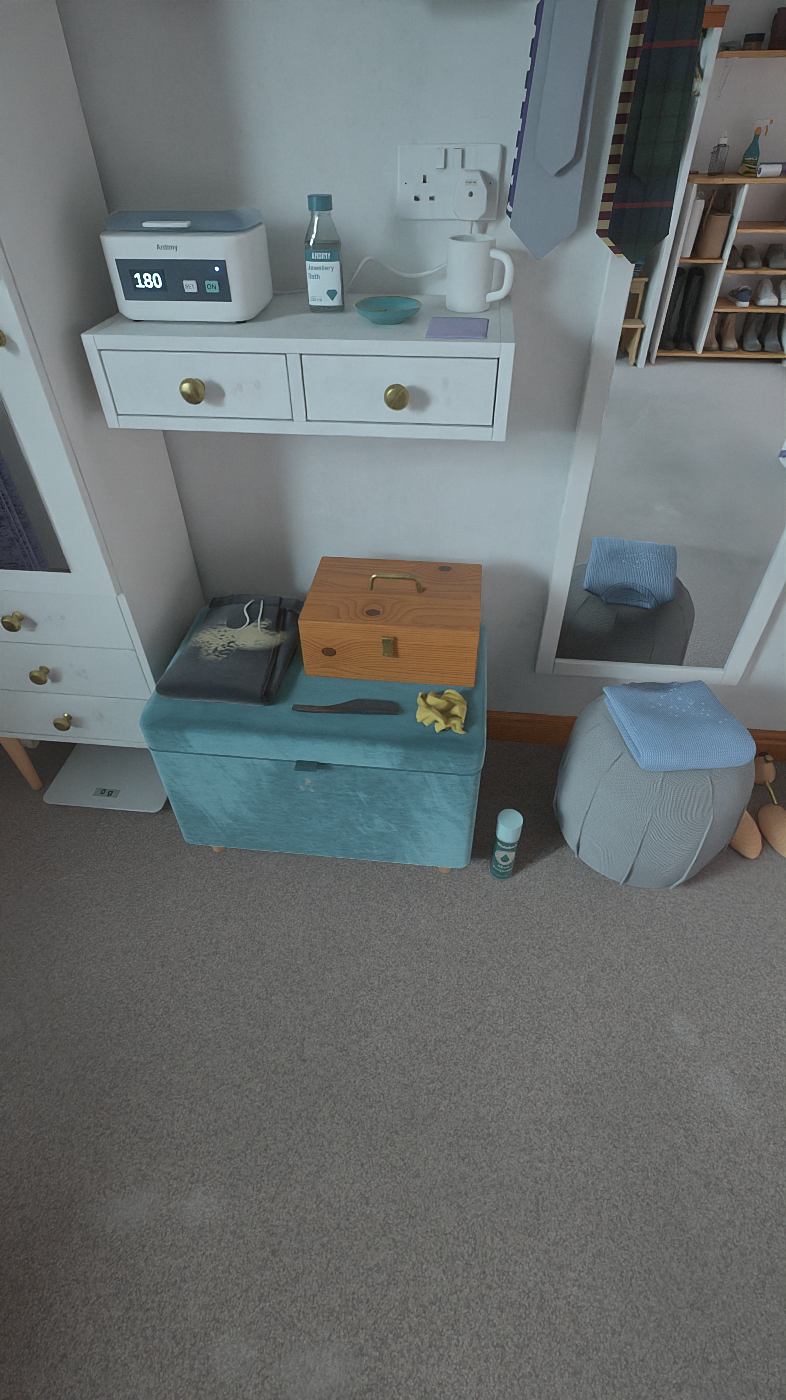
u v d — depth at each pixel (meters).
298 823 1.258
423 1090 1.080
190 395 0.880
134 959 1.250
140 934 1.288
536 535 1.290
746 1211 0.959
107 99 0.915
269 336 0.855
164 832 1.467
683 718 1.167
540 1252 0.927
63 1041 1.142
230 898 1.344
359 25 0.837
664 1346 0.856
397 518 1.299
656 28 0.691
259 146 0.931
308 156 0.932
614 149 0.846
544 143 0.681
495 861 1.337
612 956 1.246
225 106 0.905
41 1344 0.863
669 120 0.737
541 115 0.667
